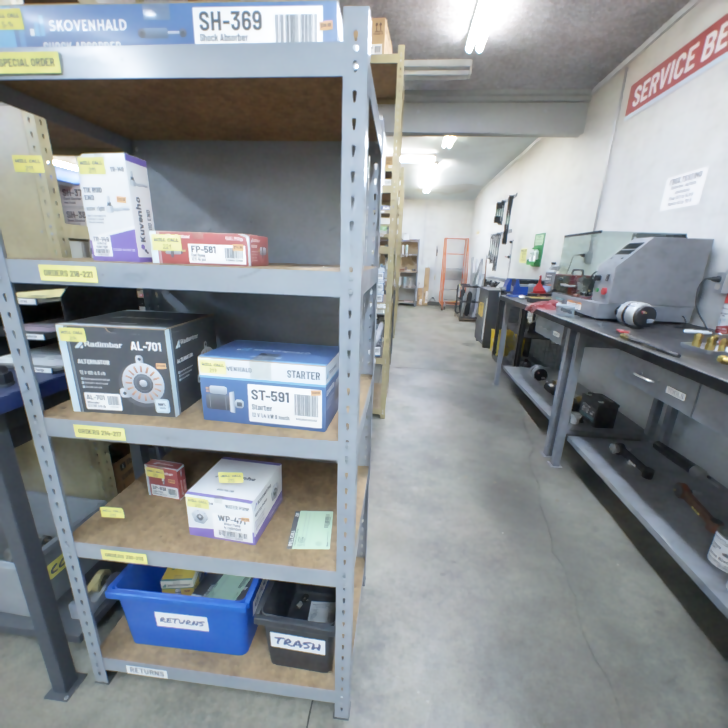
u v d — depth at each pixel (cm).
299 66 56.3
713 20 205.1
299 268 70.6
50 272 69.9
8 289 72.0
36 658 109.9
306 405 76.8
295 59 56.1
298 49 55.7
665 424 210.0
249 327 117.1
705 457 192.7
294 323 115.2
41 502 129.8
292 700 101.8
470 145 513.9
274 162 102.4
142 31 61.9
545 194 439.5
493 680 108.3
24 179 113.9
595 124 330.0
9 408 77.7
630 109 277.2
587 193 336.9
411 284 980.5
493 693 105.1
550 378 329.5
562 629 124.2
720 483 177.0
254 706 100.1
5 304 73.0
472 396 334.7
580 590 139.3
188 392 87.3
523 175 528.5
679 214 221.7
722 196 192.2
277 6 59.3
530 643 119.3
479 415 294.0
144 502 105.0
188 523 97.5
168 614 99.4
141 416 82.3
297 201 104.7
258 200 105.7
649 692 106.7
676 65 231.1
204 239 71.0
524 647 117.9
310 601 119.5
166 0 237.3
